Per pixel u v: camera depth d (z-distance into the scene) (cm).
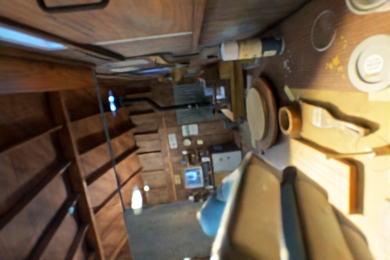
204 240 183.9
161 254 186.3
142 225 179.6
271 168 6.5
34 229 237.3
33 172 251.6
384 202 34.2
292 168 7.0
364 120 38.0
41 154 275.3
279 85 72.5
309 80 53.8
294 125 59.8
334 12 42.3
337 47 42.5
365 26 35.7
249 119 97.7
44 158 280.9
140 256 186.3
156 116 549.9
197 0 36.4
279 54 68.6
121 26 50.3
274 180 6.0
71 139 331.9
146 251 186.3
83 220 365.1
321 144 51.8
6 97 227.1
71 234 323.2
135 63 140.2
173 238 182.9
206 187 590.6
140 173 584.6
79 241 322.0
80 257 342.4
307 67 54.0
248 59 96.7
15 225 209.6
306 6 51.4
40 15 38.5
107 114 461.5
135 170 565.3
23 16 38.3
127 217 177.0
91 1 34.8
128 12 41.7
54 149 312.8
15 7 34.4
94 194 405.0
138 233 182.1
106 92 463.0
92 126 412.0
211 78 216.3
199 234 183.1
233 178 7.0
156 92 535.8
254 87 89.9
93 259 362.9
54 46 70.2
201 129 561.8
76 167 342.6
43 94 308.1
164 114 549.3
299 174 6.5
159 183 603.5
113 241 452.9
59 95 315.7
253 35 90.2
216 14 54.6
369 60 28.1
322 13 45.9
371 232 39.8
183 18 49.8
